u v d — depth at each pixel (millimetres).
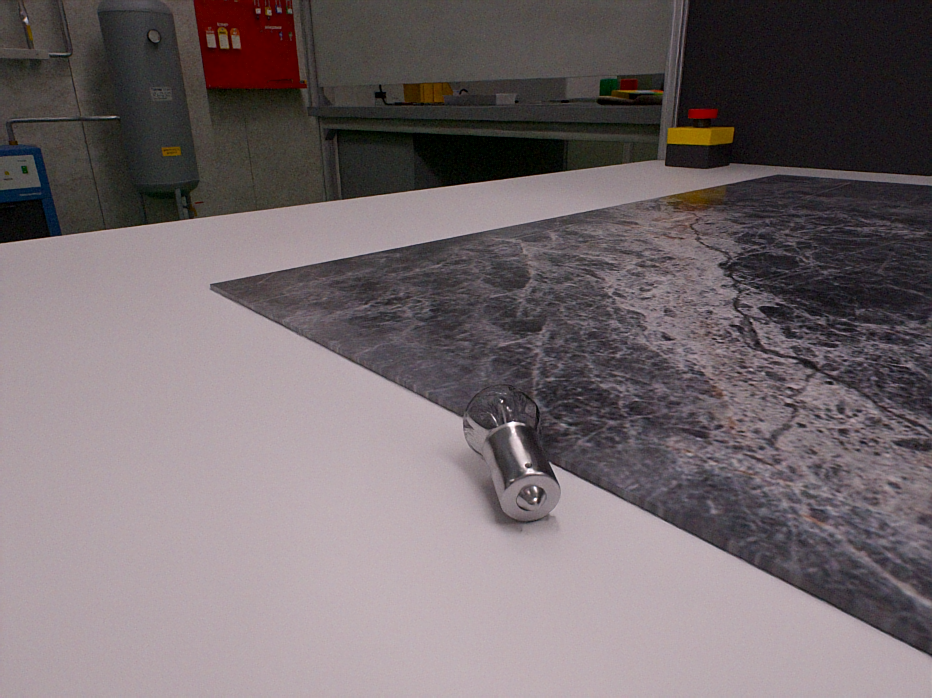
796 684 117
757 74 924
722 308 311
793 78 890
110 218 3877
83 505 171
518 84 2072
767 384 229
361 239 489
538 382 234
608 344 268
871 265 384
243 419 216
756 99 933
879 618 128
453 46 1625
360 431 207
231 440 203
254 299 335
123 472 186
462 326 292
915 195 638
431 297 334
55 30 3461
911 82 793
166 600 138
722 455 185
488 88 2171
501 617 132
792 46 881
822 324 288
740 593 138
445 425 210
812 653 123
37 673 121
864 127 842
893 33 794
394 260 412
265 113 4350
